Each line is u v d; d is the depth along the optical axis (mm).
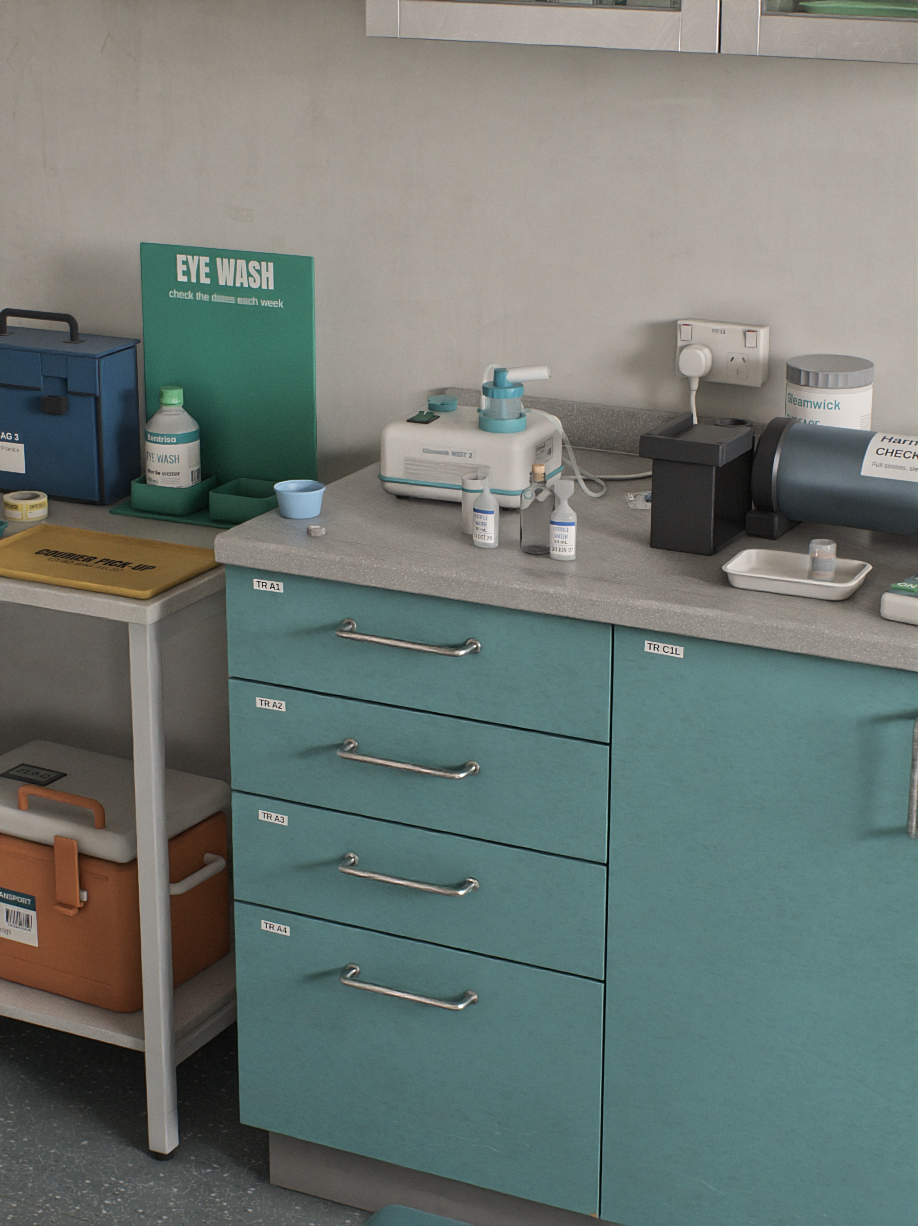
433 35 2993
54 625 3908
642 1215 2998
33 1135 3456
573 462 3324
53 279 3732
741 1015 2862
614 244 3310
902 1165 2820
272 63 3468
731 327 3231
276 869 3106
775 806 2771
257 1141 3444
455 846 2976
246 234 3561
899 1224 2842
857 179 3138
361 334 3520
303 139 3478
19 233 3738
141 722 3203
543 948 2959
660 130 3238
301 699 3020
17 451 3594
